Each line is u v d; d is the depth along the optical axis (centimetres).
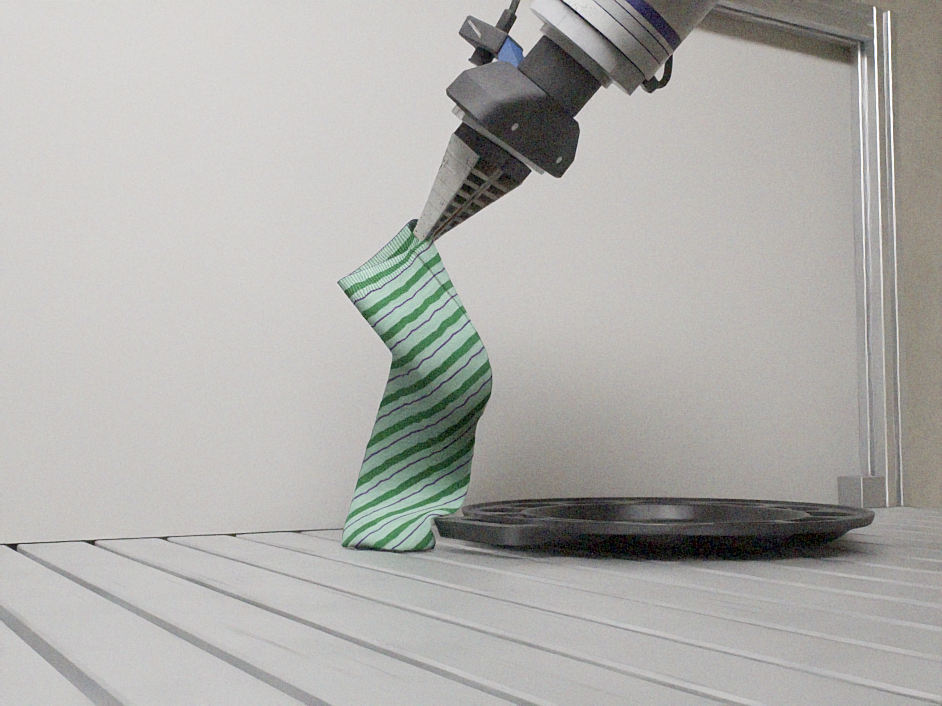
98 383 92.6
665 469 121.8
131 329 94.2
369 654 45.0
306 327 102.1
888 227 137.7
